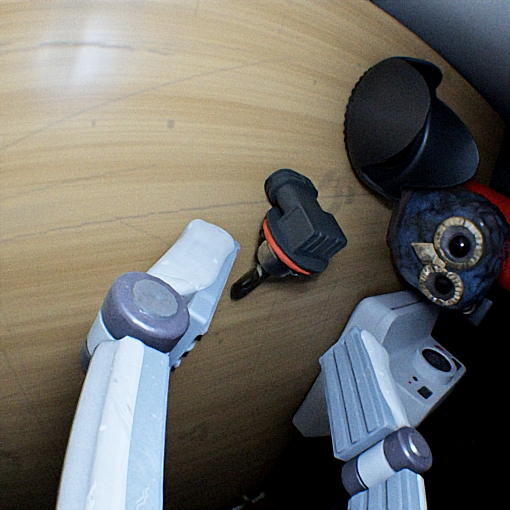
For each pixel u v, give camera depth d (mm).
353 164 146
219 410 209
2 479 124
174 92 95
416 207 183
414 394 201
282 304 186
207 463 249
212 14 85
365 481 53
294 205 121
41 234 92
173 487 244
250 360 197
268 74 109
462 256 158
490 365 1226
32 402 118
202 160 114
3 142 70
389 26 124
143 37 78
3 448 117
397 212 200
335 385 78
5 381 105
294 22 101
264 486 403
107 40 72
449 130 156
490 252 151
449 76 171
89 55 72
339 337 252
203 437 219
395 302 237
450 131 156
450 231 163
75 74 73
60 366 120
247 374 204
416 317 243
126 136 94
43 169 83
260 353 199
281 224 124
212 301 53
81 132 84
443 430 1290
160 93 92
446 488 1387
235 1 85
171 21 79
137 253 118
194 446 219
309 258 126
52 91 72
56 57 66
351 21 112
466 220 154
